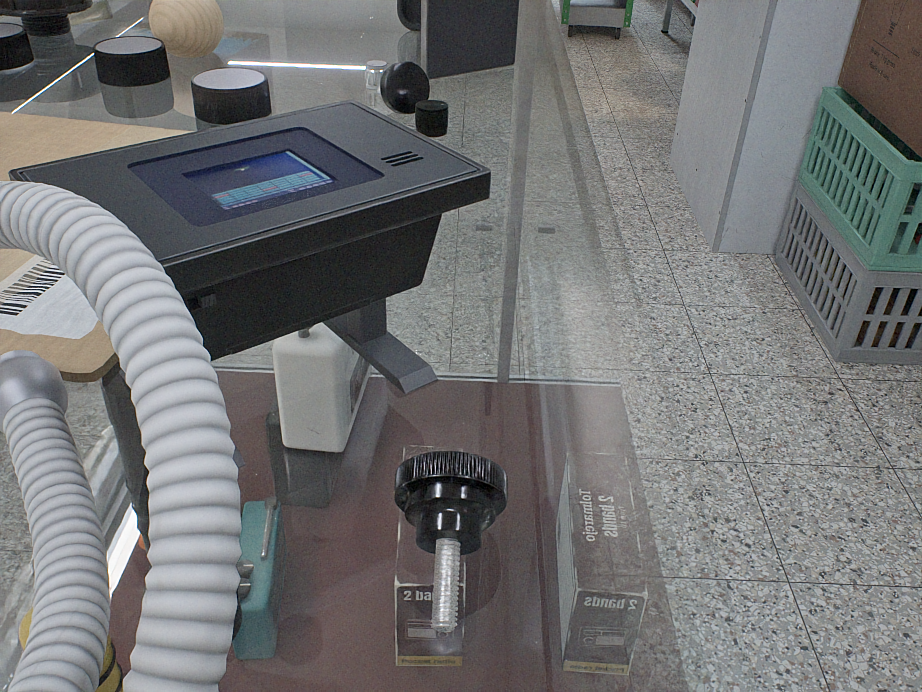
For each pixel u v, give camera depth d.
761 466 1.660
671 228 2.526
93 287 0.168
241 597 0.708
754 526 1.526
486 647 0.765
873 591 1.411
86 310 0.307
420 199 0.235
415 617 0.708
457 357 1.935
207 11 0.569
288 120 0.276
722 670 1.277
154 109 2.818
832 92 2.051
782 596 1.396
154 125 2.829
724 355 1.977
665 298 2.185
